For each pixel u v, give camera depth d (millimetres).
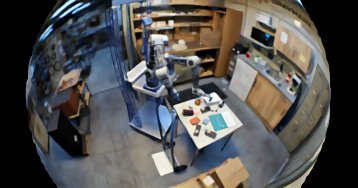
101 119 2172
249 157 1664
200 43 2603
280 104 1638
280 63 1851
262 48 2187
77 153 1330
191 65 1208
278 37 1467
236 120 1358
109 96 2660
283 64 1781
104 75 3301
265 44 1772
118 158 1644
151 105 2265
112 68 3577
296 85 1312
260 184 1226
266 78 1809
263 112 2081
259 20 1719
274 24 1596
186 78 2868
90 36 4846
